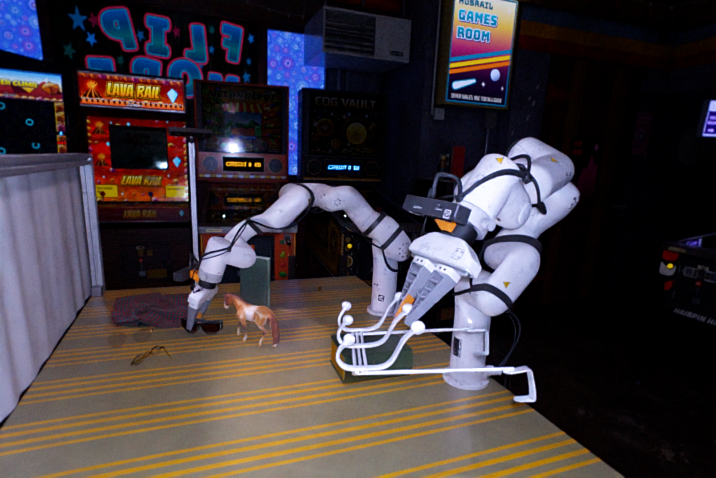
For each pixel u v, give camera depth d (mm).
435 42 3397
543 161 880
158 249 3110
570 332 3588
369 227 1480
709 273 2351
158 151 3083
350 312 1664
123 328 1422
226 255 1323
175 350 1284
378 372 606
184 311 1511
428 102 3494
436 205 654
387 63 3676
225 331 1437
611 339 3473
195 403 1018
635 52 3926
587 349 3265
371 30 3481
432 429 958
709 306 2361
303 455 857
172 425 932
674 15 3759
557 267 4158
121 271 3063
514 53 3538
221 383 1112
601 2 3468
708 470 2004
